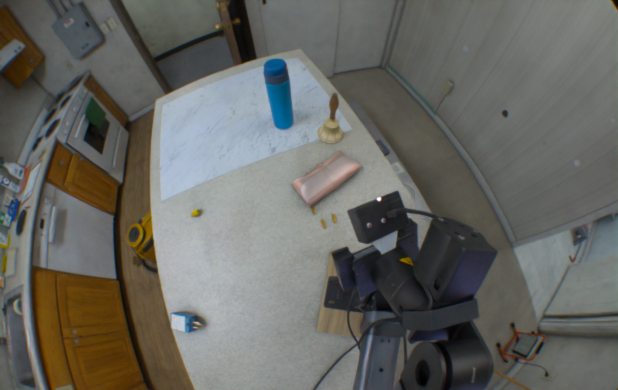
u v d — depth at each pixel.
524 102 0.824
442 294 0.138
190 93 0.738
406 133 1.741
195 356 0.382
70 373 0.421
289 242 0.492
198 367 0.370
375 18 1.515
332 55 1.800
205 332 0.408
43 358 0.313
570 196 0.653
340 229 0.500
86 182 1.118
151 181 0.574
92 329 0.738
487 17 0.741
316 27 1.457
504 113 1.034
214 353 0.388
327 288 0.430
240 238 0.499
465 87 1.278
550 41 0.428
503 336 0.981
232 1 1.386
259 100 0.686
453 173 1.568
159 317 1.187
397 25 1.584
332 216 0.511
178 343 0.391
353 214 0.239
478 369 0.088
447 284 0.135
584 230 0.999
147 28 2.028
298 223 0.510
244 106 0.677
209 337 0.404
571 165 0.607
